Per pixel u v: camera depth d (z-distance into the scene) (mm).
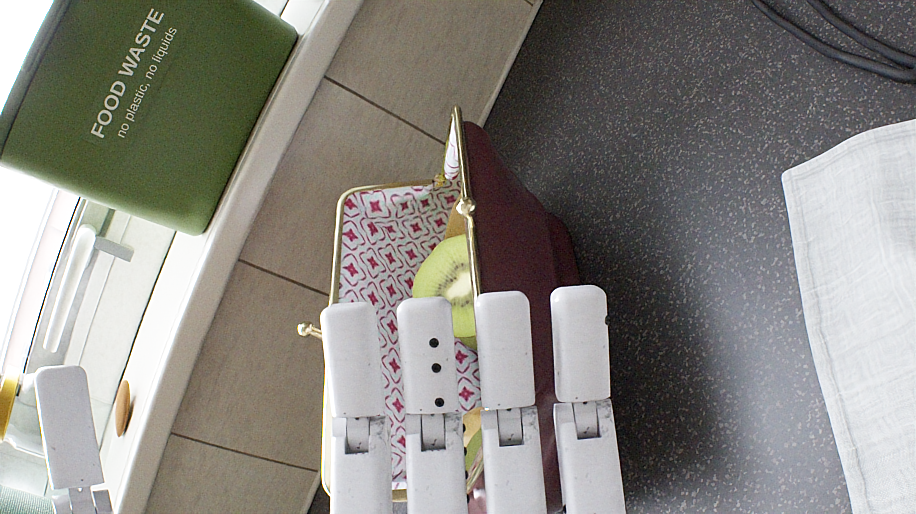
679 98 353
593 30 448
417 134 500
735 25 334
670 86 363
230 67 419
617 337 328
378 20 462
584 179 397
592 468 149
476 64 513
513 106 497
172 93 401
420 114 498
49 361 544
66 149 367
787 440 229
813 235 253
